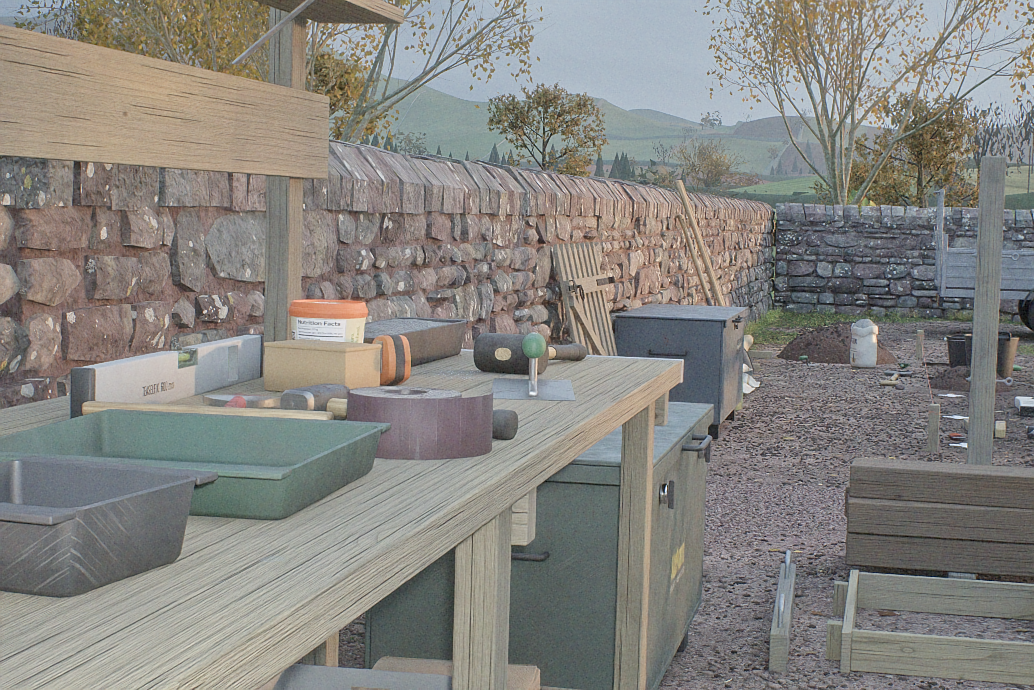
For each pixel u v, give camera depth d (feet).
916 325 61.934
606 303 27.706
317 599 3.719
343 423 5.440
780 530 20.394
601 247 28.999
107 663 3.095
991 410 24.132
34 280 9.975
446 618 11.719
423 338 9.127
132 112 7.662
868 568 18.285
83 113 7.203
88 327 10.651
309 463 4.638
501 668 6.105
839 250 67.109
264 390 7.722
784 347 49.283
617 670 9.701
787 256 67.535
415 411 5.702
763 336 53.592
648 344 28.261
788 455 26.873
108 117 7.432
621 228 31.404
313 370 7.605
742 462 25.989
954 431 30.593
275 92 9.395
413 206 17.610
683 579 13.690
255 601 3.614
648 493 9.667
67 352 10.469
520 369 8.784
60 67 6.988
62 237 10.251
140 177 11.246
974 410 24.183
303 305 8.072
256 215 13.466
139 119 7.735
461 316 19.854
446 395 5.819
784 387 37.635
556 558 11.524
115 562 3.704
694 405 14.859
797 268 67.452
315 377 7.603
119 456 5.517
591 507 11.448
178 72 8.128
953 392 37.593
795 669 14.044
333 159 15.454
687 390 28.175
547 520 11.519
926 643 13.952
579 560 11.491
